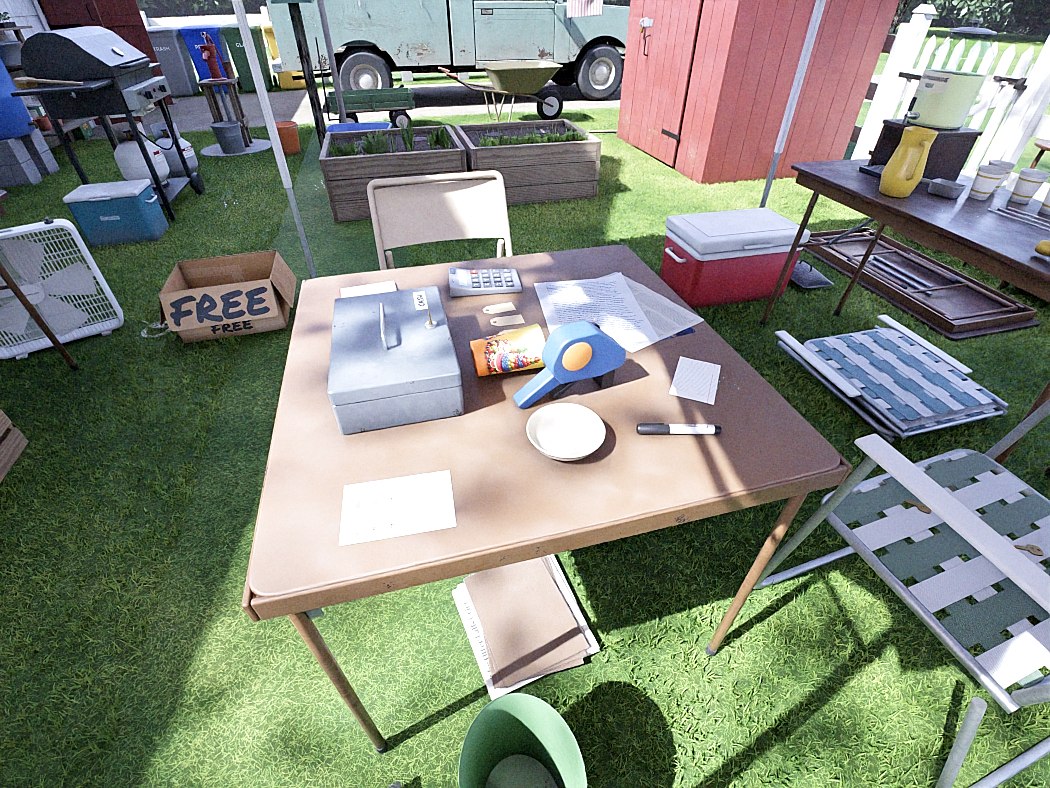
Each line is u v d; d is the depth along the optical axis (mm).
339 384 737
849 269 2793
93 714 1073
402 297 944
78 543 1411
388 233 1648
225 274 2434
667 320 1049
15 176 4098
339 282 1185
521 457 744
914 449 1738
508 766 1018
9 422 1674
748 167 4112
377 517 657
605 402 843
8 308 2047
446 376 758
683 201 3736
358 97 5285
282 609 588
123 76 2988
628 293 1131
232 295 2164
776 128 3958
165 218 3340
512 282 1150
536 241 3153
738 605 1034
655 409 830
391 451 753
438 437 777
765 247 2373
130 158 3388
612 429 792
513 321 1045
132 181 3141
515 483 705
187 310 2131
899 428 1709
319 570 598
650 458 743
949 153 1712
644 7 4449
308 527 646
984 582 902
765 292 2554
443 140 3358
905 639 1210
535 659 1154
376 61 6267
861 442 856
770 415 819
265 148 5052
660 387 875
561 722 847
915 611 872
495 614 1238
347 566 602
